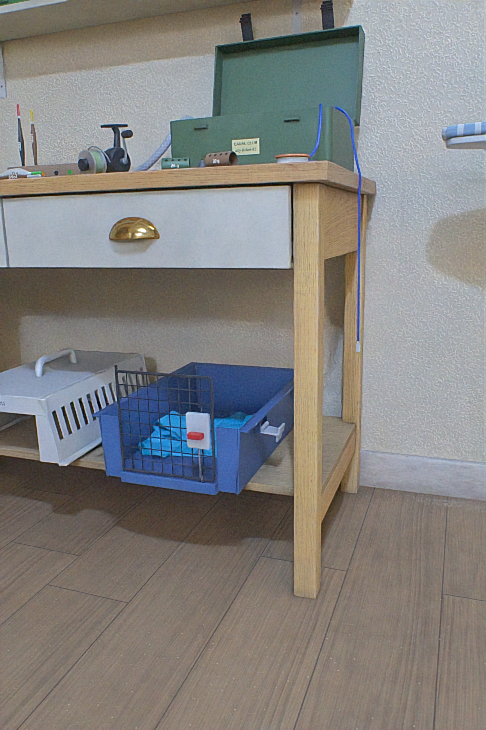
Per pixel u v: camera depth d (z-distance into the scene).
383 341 1.520
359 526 1.398
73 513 1.490
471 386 1.471
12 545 1.343
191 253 1.034
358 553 1.284
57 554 1.303
